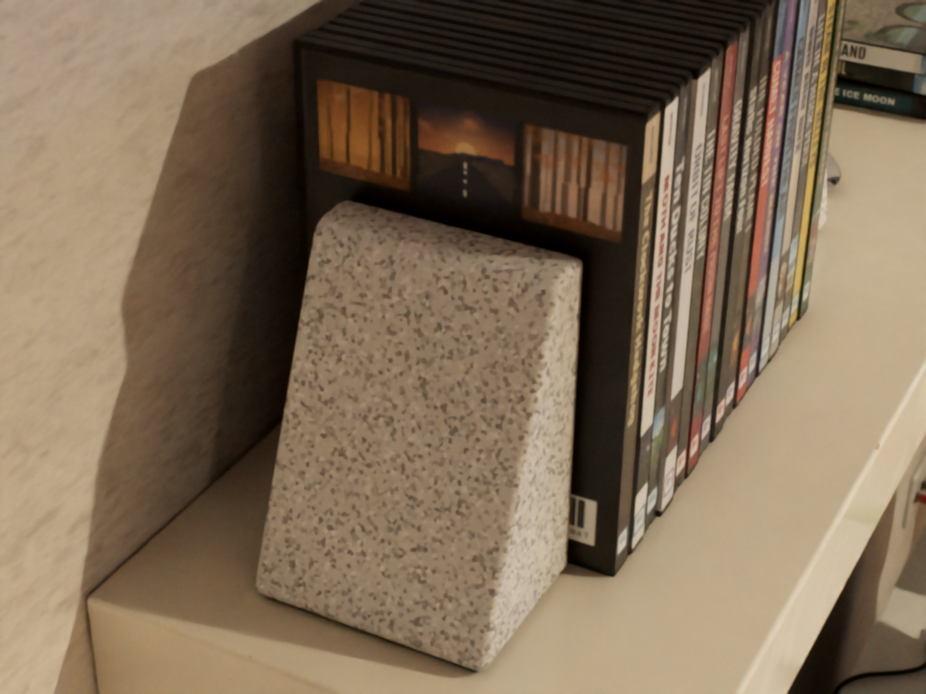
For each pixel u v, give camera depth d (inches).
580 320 24.77
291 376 25.41
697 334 27.34
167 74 24.87
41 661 25.68
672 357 26.45
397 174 25.09
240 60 26.46
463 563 24.53
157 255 25.77
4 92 21.86
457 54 24.51
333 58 24.69
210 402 28.14
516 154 24.01
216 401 28.30
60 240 23.62
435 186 24.88
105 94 23.70
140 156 24.78
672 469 27.86
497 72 23.97
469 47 24.73
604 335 24.70
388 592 25.08
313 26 28.10
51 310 23.82
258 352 29.12
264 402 29.72
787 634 26.50
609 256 24.06
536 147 23.81
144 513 27.20
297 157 25.80
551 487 25.23
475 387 24.17
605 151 23.34
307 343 25.22
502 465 24.12
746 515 28.06
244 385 28.98
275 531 25.77
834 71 30.91
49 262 23.52
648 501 27.29
